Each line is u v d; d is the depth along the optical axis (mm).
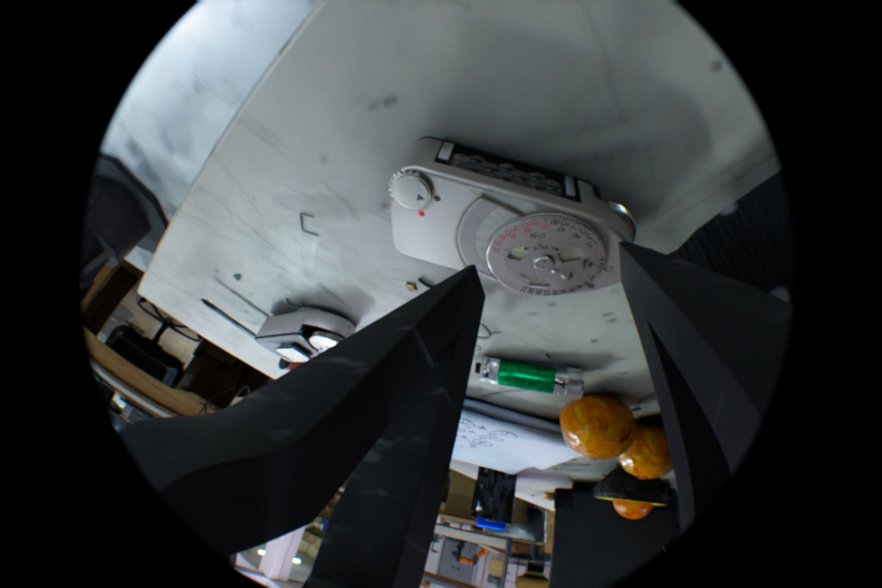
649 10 55
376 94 84
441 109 83
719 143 71
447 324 63
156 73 251
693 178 80
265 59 232
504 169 83
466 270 75
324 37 75
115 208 376
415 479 52
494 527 353
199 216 143
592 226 76
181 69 247
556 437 221
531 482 461
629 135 77
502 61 71
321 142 99
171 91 266
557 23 63
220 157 112
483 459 340
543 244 82
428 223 87
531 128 82
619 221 80
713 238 69
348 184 110
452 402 63
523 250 86
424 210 84
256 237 145
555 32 64
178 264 185
